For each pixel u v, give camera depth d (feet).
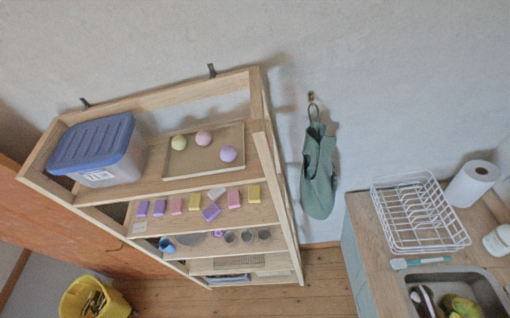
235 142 2.909
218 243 4.717
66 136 3.010
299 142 3.590
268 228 4.614
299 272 5.458
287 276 6.343
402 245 3.797
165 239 4.771
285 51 2.512
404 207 4.163
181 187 2.765
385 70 2.663
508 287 2.888
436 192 4.161
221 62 2.618
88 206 3.336
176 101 2.875
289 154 3.808
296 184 4.474
